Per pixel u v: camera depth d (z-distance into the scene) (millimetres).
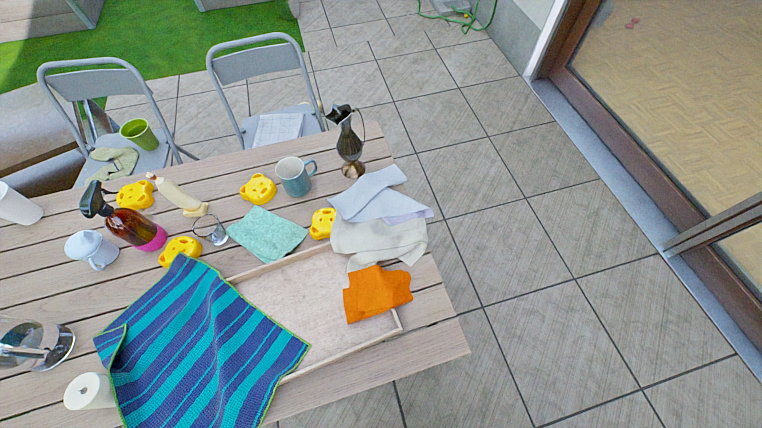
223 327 712
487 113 2143
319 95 2257
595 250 1628
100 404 615
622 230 1684
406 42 2566
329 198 930
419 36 2607
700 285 1525
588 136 2020
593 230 1686
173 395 676
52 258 843
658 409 1277
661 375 1338
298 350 713
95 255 781
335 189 946
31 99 1606
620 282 1543
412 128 2081
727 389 1309
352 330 736
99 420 657
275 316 754
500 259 1610
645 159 1746
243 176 974
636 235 1669
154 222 843
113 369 690
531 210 1753
